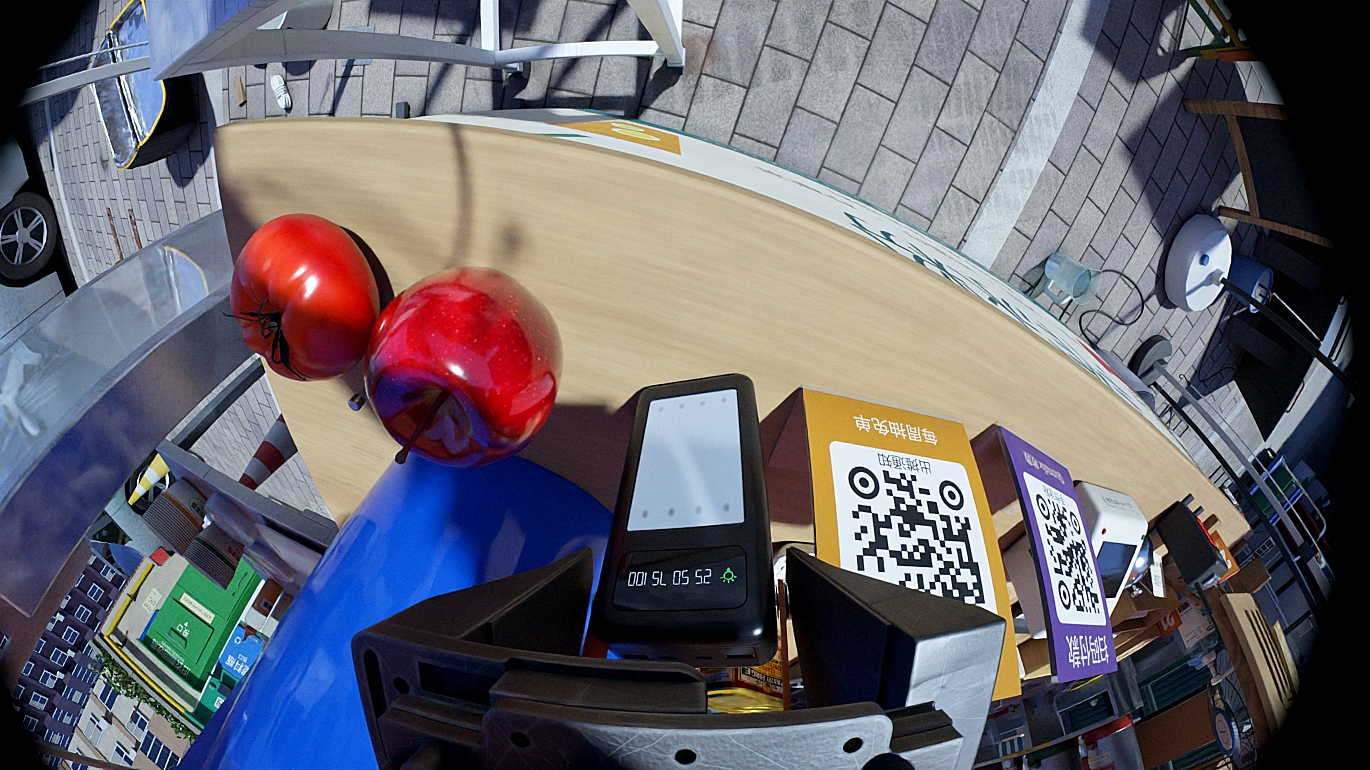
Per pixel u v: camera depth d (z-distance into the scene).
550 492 0.241
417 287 0.120
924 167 0.788
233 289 0.122
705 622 0.104
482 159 0.139
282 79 0.695
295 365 0.145
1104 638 0.124
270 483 2.237
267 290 0.122
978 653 0.051
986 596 0.131
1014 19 0.478
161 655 1.701
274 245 0.118
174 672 1.661
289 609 0.159
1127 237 0.710
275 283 0.120
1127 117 0.501
